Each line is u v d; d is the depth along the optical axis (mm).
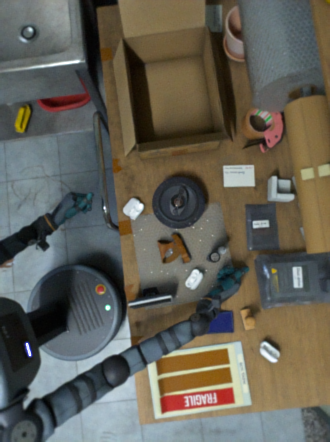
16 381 821
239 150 1267
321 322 1191
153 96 1296
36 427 817
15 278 2028
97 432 1919
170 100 1292
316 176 858
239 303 1208
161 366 1186
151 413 1179
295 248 1222
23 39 1495
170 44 1220
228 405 1168
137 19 1107
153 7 1081
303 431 1883
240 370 1179
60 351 1759
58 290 1793
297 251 1220
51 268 2027
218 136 1043
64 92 1455
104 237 2036
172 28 1144
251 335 1195
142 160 1275
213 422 1904
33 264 2033
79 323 1771
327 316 1193
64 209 1129
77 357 1754
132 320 1214
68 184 2078
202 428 1903
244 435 1891
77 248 2034
